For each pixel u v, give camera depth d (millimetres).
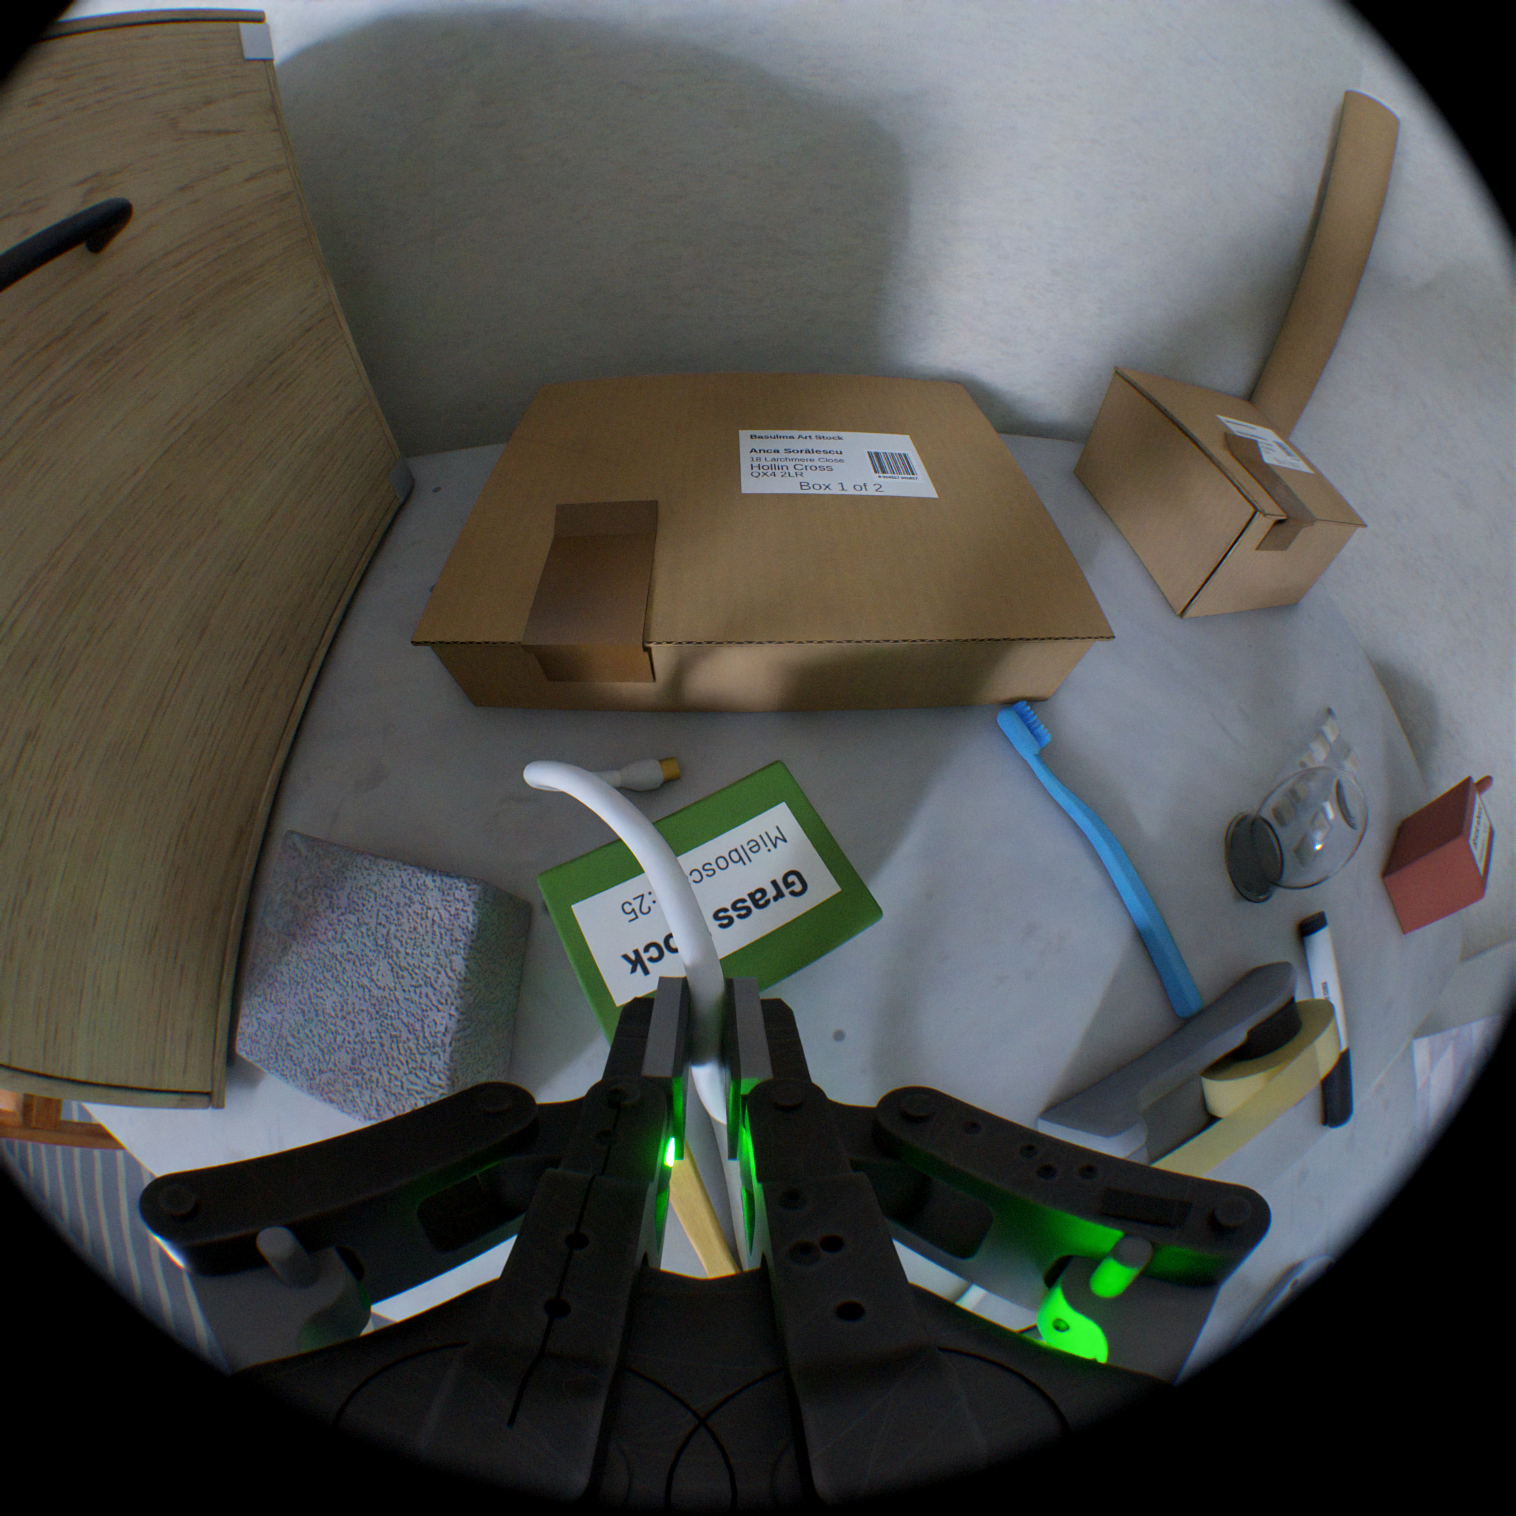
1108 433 313
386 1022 117
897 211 281
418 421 408
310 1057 104
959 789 214
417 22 149
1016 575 209
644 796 221
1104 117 185
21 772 67
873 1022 156
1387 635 207
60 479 87
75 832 86
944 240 294
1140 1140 71
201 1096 92
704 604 204
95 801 99
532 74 199
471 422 415
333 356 256
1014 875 186
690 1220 101
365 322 326
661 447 276
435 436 423
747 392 315
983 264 304
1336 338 194
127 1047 70
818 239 303
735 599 205
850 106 223
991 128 218
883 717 240
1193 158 182
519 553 228
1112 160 211
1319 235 154
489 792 222
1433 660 150
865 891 125
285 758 222
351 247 274
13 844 56
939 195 266
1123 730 223
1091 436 334
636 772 211
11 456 62
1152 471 274
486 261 305
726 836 137
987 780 215
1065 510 335
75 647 99
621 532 231
